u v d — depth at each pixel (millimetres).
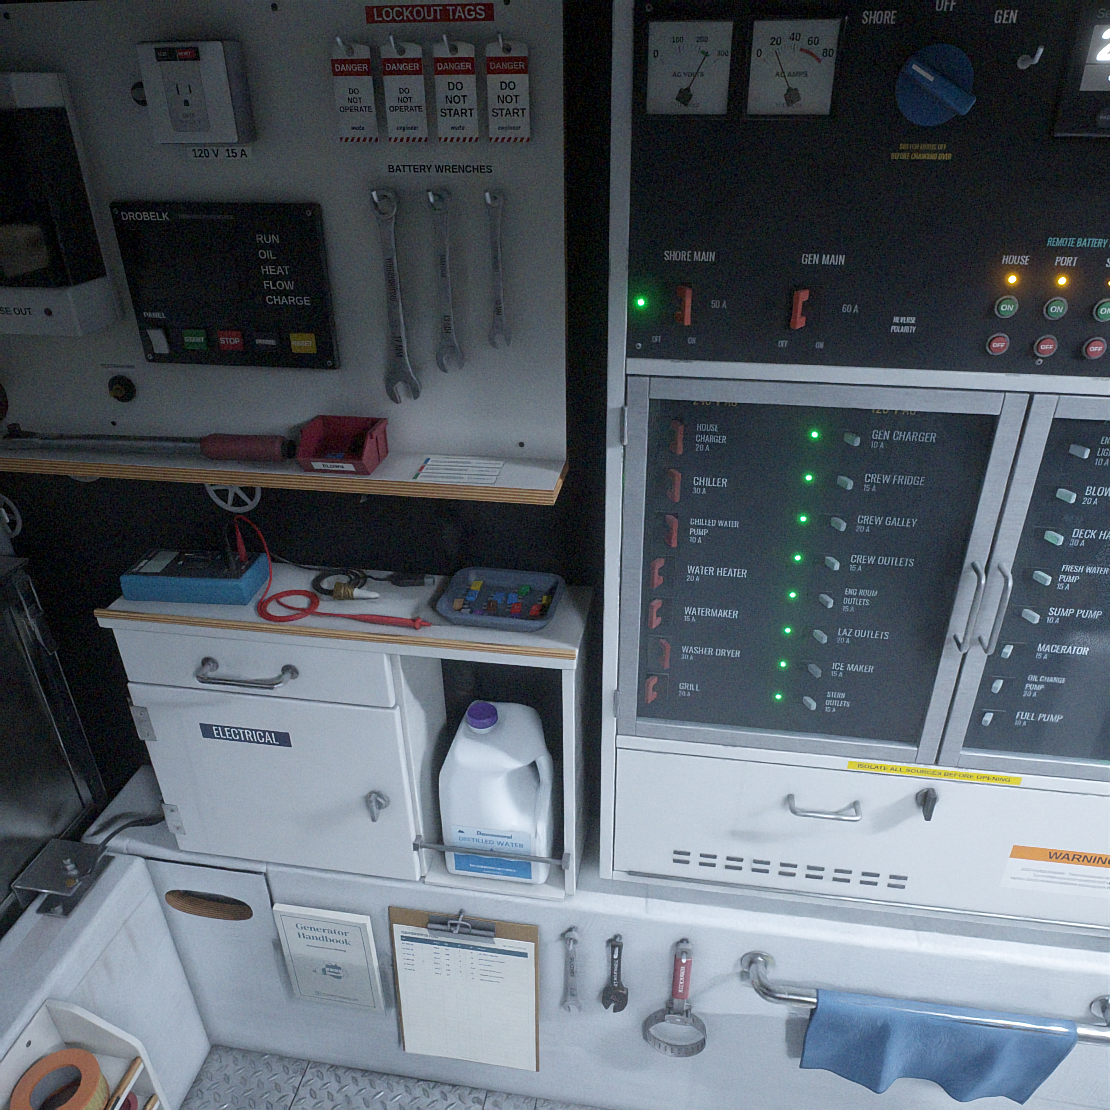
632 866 1174
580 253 954
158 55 774
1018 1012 1181
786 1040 1287
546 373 912
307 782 1179
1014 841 1051
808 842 1104
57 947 1166
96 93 846
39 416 1036
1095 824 1020
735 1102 1383
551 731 1292
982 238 745
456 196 841
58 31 824
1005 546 872
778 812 1087
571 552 1137
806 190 749
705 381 839
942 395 810
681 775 1083
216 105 792
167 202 881
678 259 793
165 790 1233
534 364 910
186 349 950
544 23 759
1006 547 872
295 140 839
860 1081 1217
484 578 1153
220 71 778
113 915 1242
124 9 805
